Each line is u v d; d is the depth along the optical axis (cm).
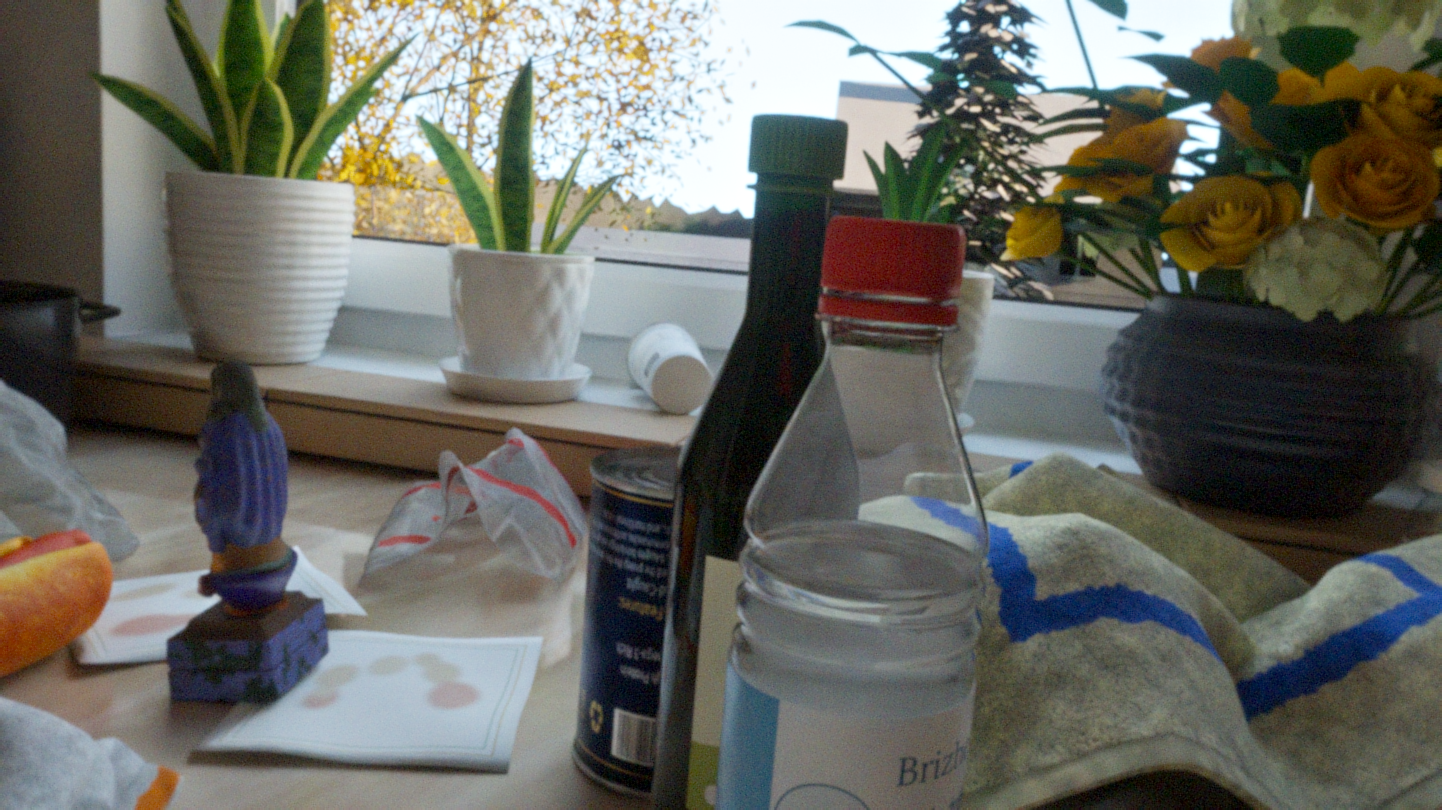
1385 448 68.8
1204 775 38.5
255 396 46.8
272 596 47.7
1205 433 70.8
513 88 89.9
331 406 88.4
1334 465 68.8
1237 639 48.1
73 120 106.0
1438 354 89.0
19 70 107.0
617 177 89.2
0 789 31.9
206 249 95.1
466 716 46.3
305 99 97.2
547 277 89.7
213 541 45.9
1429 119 63.4
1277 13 78.7
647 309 105.2
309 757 43.0
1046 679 41.4
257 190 94.3
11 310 78.8
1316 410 67.4
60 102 106.2
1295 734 45.9
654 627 40.6
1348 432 67.6
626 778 41.8
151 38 109.6
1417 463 90.5
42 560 48.2
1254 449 69.3
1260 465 70.1
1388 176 61.8
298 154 99.0
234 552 46.5
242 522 46.0
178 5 100.7
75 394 88.9
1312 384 67.5
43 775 32.5
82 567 49.6
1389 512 77.0
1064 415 97.7
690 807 35.8
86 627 50.2
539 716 48.0
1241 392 69.1
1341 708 46.1
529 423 83.8
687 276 104.4
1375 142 63.9
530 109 91.0
